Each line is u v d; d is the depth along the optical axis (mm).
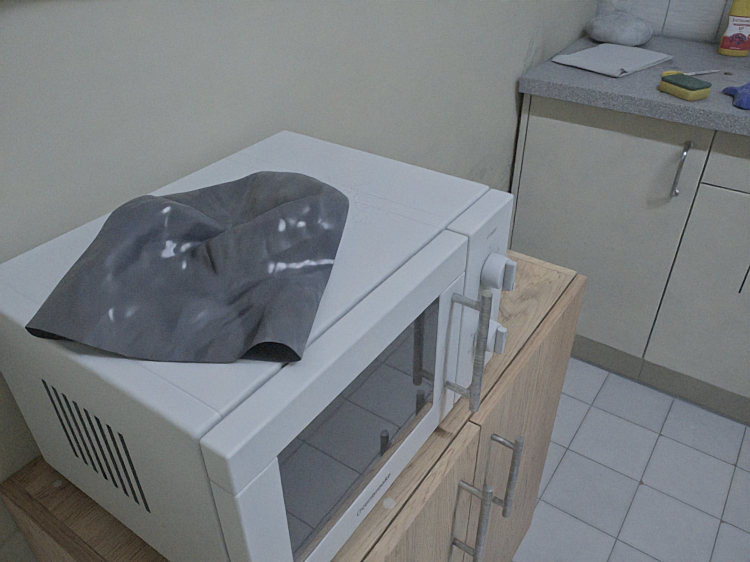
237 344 499
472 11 1294
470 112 1444
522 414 971
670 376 1877
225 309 538
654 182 1558
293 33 881
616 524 1555
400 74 1145
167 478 502
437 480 718
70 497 703
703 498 1614
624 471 1685
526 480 1206
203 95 785
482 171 1620
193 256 580
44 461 744
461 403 814
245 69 829
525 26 1544
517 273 1057
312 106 968
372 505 666
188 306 529
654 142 1511
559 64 1664
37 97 615
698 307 1651
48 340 513
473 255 672
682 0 1810
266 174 686
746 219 1475
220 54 786
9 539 761
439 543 804
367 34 1024
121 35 667
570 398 1908
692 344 1713
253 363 486
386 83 1117
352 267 594
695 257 1590
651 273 1681
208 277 570
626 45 1768
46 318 497
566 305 986
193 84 766
